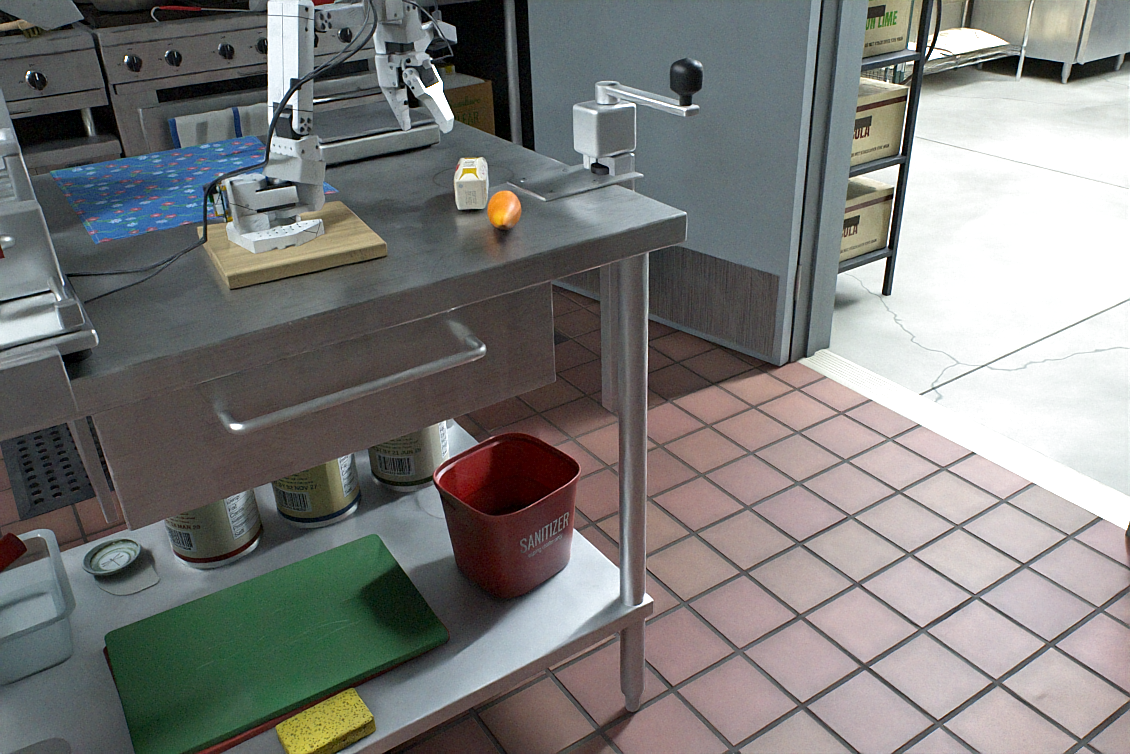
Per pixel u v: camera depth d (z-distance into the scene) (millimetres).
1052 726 1596
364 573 1577
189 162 1491
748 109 2455
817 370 2685
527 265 1103
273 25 1065
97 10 2861
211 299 1023
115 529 2162
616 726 1628
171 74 2746
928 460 2288
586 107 1299
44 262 923
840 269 2919
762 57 2370
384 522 1738
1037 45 5580
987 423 2417
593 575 1591
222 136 2812
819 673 1715
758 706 1654
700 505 2161
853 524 2082
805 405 2526
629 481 1406
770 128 2430
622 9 2620
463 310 1093
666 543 2049
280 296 1023
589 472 2291
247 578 1616
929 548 2003
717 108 2521
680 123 2625
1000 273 3230
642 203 1246
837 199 2566
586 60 2781
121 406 918
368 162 1458
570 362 2784
